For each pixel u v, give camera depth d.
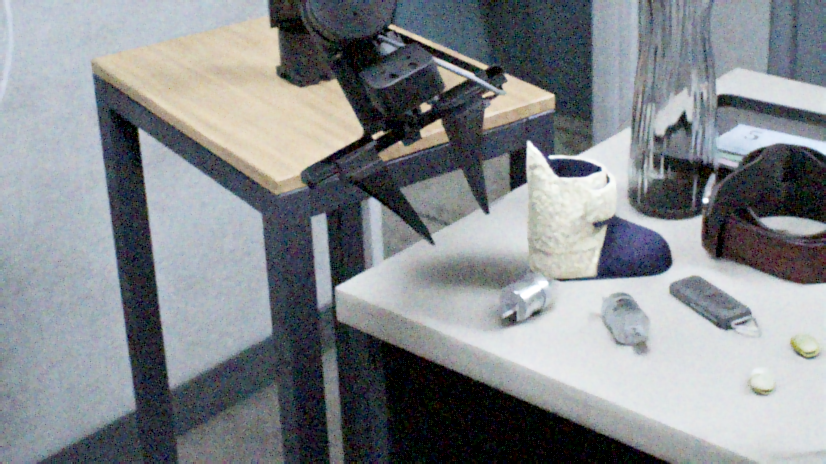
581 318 1.172
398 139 1.117
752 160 1.283
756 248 1.220
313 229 2.844
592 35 3.865
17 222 2.332
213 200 2.636
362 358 2.008
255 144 1.447
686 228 1.307
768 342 1.123
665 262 1.233
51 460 2.465
